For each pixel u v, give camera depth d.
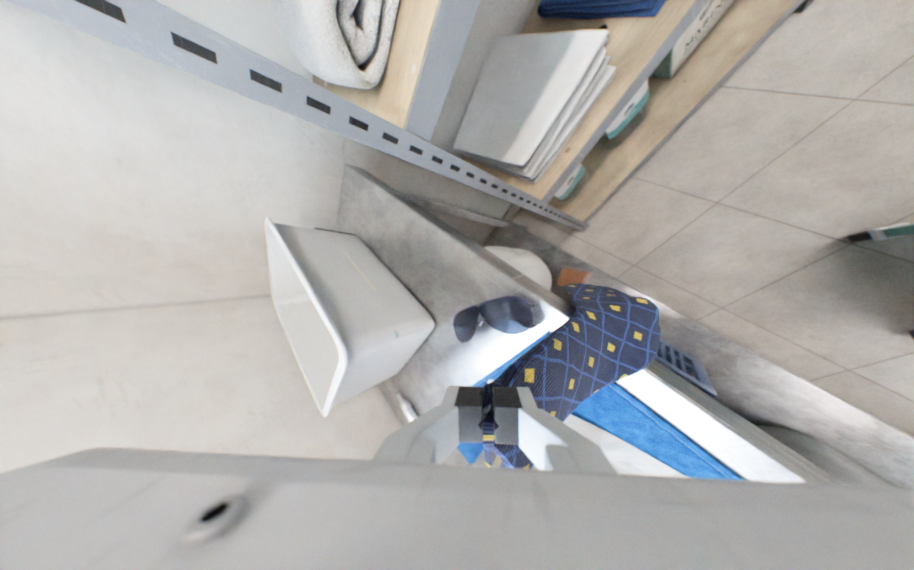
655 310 0.212
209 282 0.606
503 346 0.290
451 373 0.378
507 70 0.486
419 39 0.226
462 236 0.340
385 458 0.051
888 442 0.490
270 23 0.351
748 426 0.177
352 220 0.521
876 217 0.548
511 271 0.284
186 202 0.458
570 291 0.289
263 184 0.505
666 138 0.707
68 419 0.369
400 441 0.056
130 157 0.377
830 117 0.563
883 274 0.556
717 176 0.703
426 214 0.372
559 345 0.140
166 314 0.568
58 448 0.342
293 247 0.363
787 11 0.524
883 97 0.516
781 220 0.640
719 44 0.595
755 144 0.645
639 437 0.200
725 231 0.714
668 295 0.837
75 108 0.319
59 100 0.308
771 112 0.617
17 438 0.336
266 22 0.349
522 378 0.106
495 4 0.482
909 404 0.566
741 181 0.674
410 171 0.676
